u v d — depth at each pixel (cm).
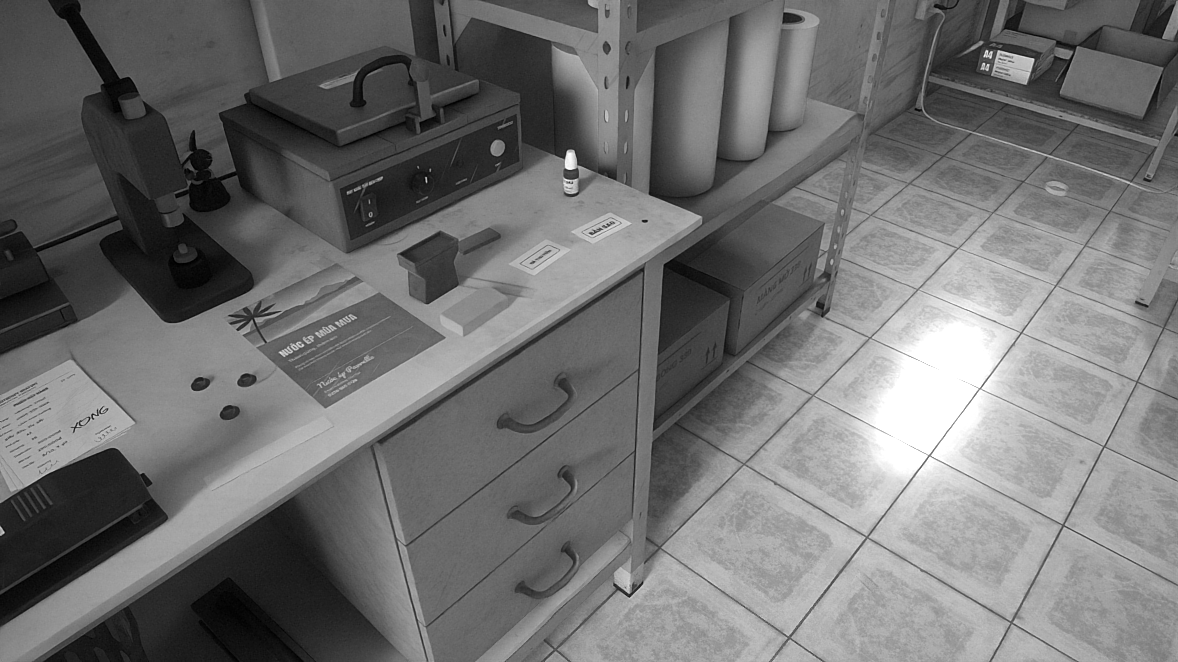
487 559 105.3
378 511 90.6
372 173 93.7
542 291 90.9
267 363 81.3
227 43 112.5
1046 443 180.8
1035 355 205.5
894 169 287.8
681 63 138.4
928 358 204.9
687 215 104.1
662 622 146.6
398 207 98.8
